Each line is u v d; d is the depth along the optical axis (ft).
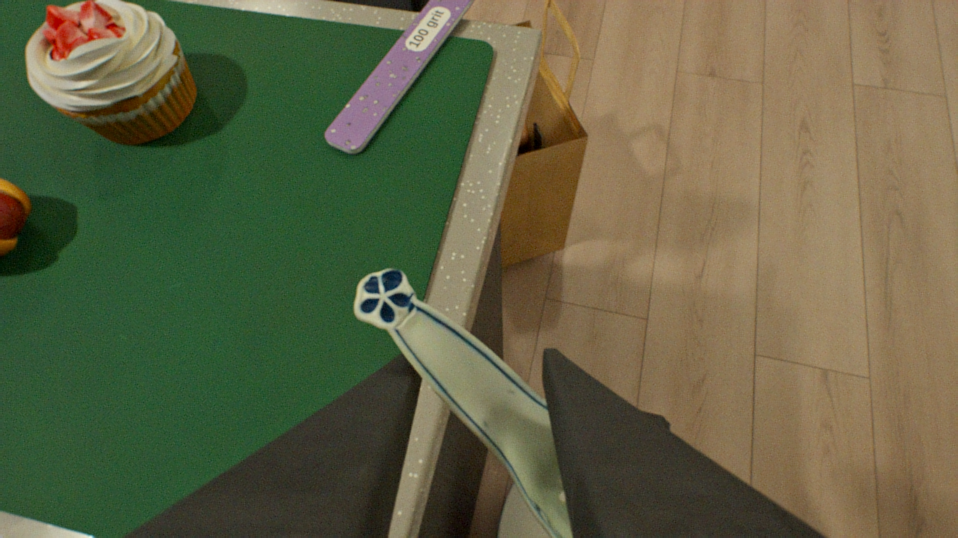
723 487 0.302
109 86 0.804
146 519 0.666
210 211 0.853
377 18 1.034
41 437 0.714
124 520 0.666
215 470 0.686
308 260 0.808
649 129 3.963
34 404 0.734
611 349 3.279
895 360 3.172
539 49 1.008
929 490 2.875
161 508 0.670
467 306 0.778
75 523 0.667
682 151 3.867
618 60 4.261
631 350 3.271
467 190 0.859
